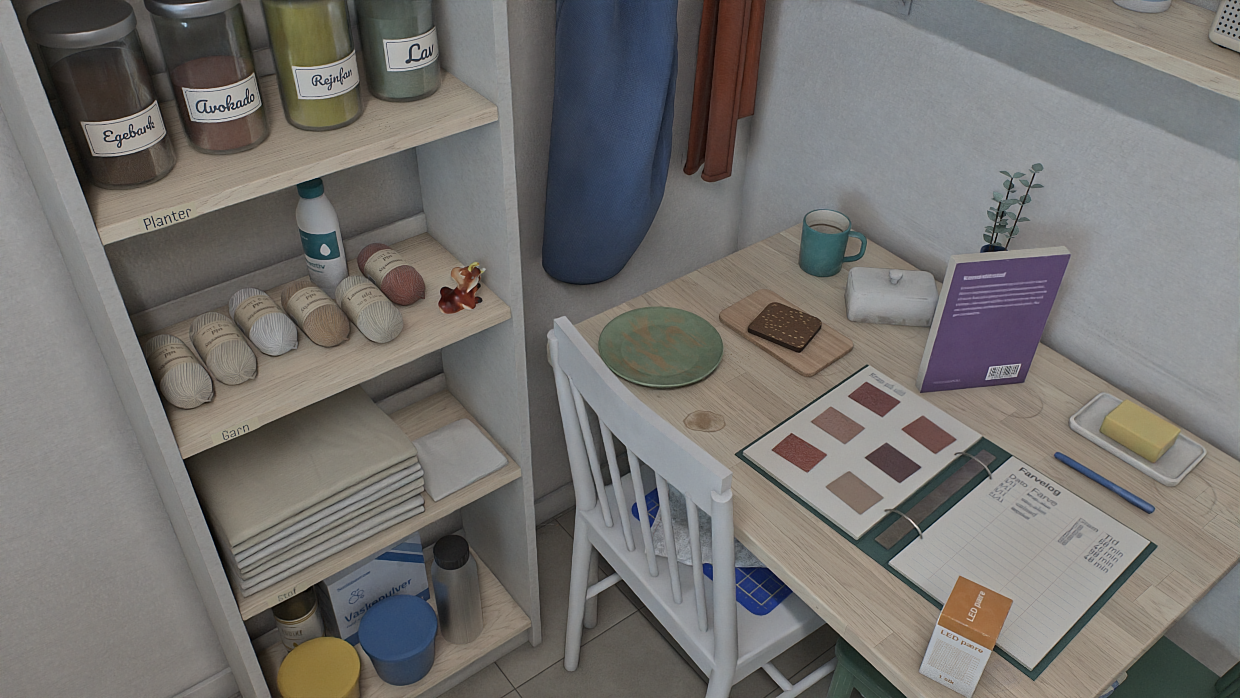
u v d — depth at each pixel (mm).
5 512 1447
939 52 1595
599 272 1824
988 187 1619
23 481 1439
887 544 1302
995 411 1507
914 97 1668
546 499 2241
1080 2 1261
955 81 1592
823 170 1902
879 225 1842
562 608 2105
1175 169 1366
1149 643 1205
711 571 1619
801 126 1904
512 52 1571
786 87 1896
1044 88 1474
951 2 1543
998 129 1563
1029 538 1312
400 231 1593
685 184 1989
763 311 1651
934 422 1472
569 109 1587
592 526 1694
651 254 2038
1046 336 1640
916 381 1542
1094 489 1391
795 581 1266
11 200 1230
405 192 1585
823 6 1749
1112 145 1424
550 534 2254
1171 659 1516
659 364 1561
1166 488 1395
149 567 1662
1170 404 1508
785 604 1577
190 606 1764
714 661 1498
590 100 1562
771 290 1727
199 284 1447
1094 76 1406
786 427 1457
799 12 1798
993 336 1481
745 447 1435
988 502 1358
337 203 1518
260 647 1902
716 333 1606
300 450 1526
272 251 1493
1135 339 1513
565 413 1548
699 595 1453
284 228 1485
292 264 1502
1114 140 1419
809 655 2031
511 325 1503
